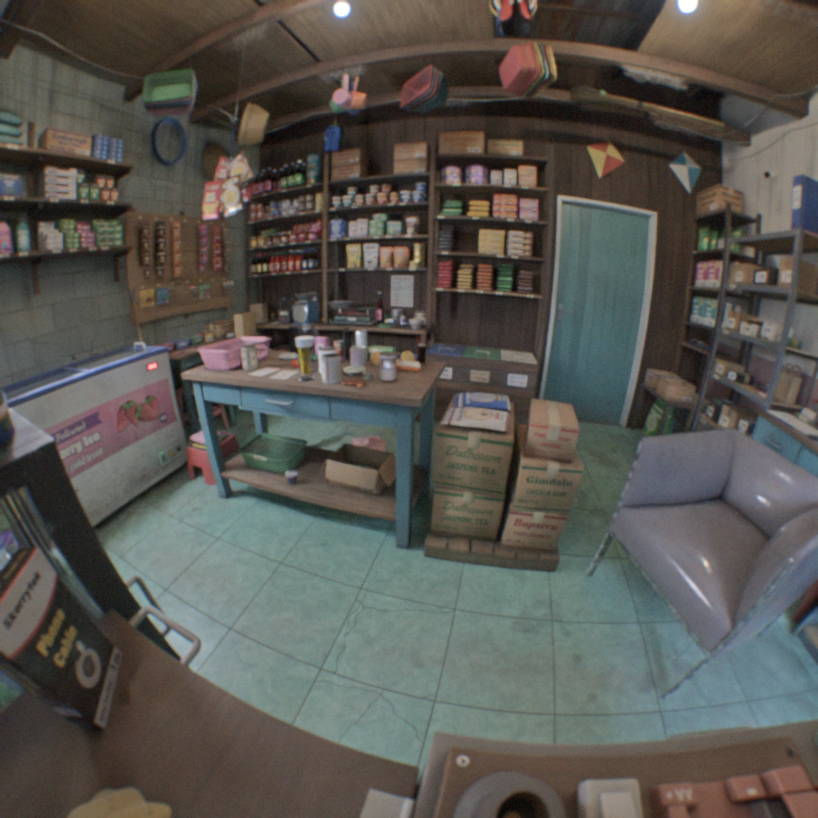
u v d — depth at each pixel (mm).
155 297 2043
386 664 921
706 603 619
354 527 1609
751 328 1421
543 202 2361
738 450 971
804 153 865
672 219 2062
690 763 93
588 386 2872
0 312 937
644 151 1913
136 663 169
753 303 1637
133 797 76
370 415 1278
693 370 2441
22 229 855
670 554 820
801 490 651
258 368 1511
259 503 1729
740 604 520
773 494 743
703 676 667
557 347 2836
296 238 2786
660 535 893
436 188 2379
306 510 1711
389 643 1004
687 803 70
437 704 780
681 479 965
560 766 118
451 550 1373
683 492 974
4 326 974
